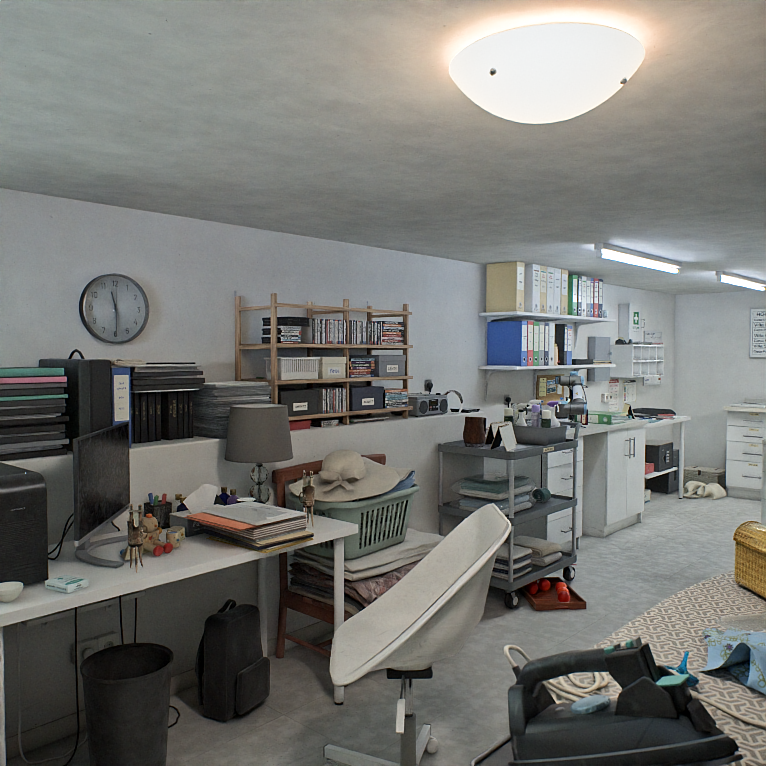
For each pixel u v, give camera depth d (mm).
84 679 2254
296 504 3182
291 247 3871
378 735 2680
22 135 2108
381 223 3544
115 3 1307
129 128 2040
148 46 1491
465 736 2674
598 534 5544
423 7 1320
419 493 4166
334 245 4104
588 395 6471
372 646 2234
